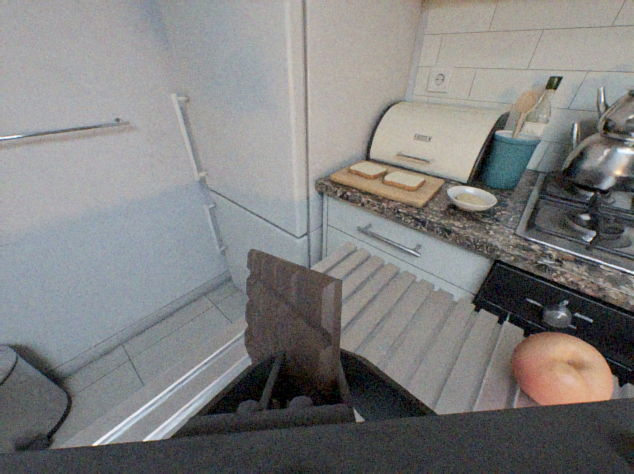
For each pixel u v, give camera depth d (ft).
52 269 3.211
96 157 3.110
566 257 1.623
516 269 1.708
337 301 0.229
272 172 2.675
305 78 2.139
